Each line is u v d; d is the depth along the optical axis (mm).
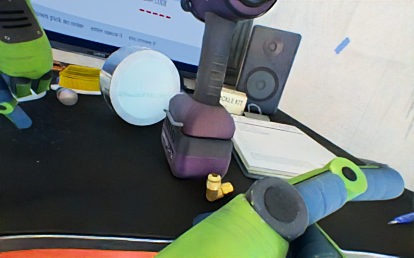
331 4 1157
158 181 275
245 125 538
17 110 283
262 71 725
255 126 551
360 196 99
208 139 280
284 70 707
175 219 224
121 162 296
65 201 213
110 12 672
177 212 233
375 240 269
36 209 198
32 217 190
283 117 808
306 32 1190
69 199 216
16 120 286
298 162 396
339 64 1283
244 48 1153
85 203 216
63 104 436
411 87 1407
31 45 237
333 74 1300
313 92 1323
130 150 330
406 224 321
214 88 281
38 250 183
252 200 74
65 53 1061
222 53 273
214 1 237
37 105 403
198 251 56
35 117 358
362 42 1255
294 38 676
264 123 599
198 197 264
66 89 421
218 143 283
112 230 195
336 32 1213
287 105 1329
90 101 488
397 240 281
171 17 700
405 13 1235
